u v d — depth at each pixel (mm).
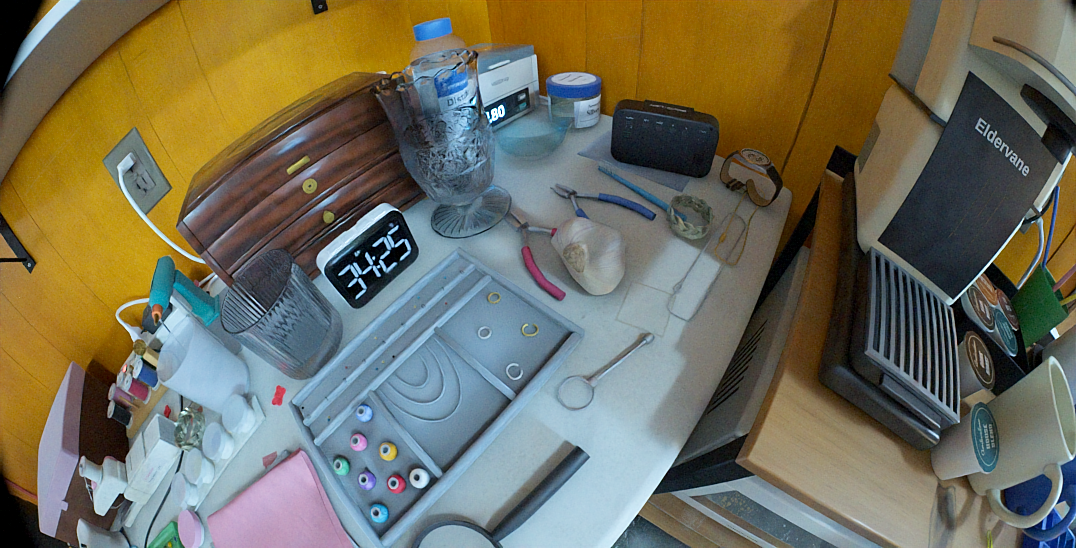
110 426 121
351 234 245
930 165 103
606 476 189
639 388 226
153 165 187
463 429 207
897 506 95
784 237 439
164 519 110
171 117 186
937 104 81
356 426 206
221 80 226
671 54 374
